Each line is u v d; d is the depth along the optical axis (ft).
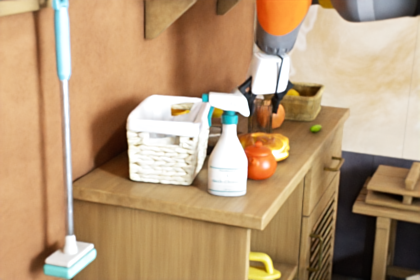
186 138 5.272
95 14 5.413
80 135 5.430
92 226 5.383
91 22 5.373
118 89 5.908
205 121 5.545
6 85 4.512
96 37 5.468
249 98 6.309
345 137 9.168
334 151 7.433
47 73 4.914
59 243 5.357
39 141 4.929
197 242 5.127
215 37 7.902
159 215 5.171
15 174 4.722
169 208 5.084
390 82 8.810
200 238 5.110
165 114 5.947
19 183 4.777
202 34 7.522
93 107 5.559
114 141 5.961
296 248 6.704
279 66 6.198
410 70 8.699
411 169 8.454
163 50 6.647
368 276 9.558
